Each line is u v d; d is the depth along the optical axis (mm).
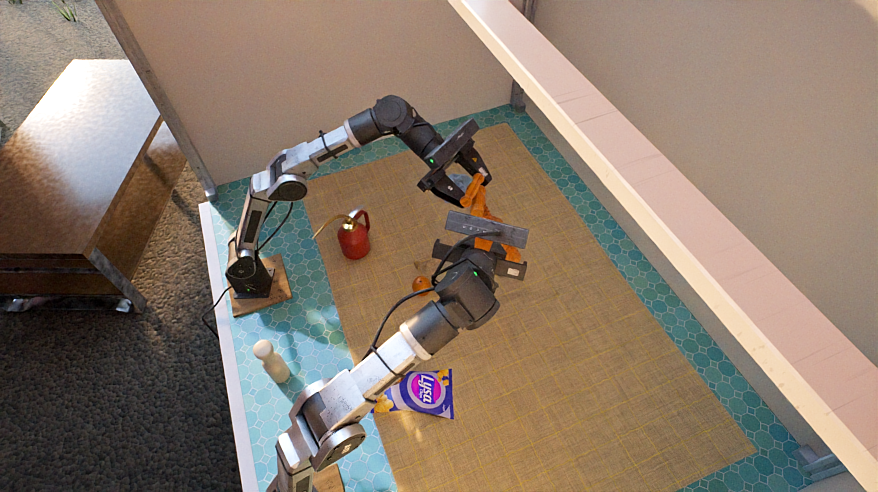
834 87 724
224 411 1830
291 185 950
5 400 1870
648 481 966
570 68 346
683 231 258
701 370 1101
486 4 402
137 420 1816
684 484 962
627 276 1254
